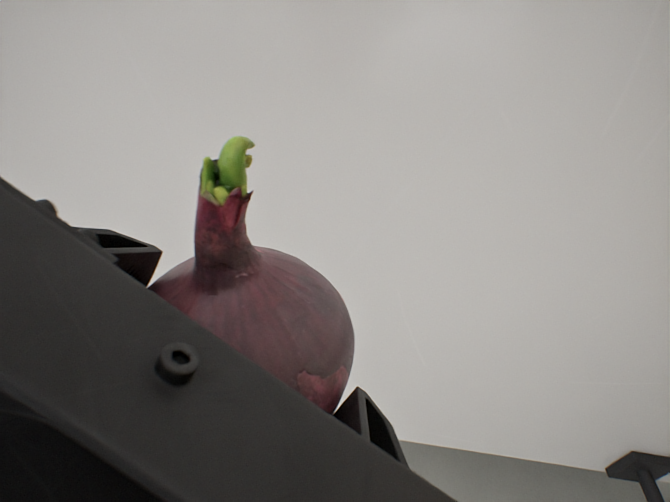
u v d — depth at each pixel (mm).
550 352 424
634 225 316
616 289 360
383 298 391
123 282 57
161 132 296
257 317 108
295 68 260
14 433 53
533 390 471
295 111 278
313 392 111
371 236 343
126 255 106
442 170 298
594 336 403
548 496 782
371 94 267
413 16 236
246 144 90
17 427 54
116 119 292
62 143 308
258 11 241
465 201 314
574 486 804
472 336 417
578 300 373
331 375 117
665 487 810
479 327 407
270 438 50
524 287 367
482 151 286
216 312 107
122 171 320
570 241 331
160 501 54
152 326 54
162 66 266
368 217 331
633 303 370
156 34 253
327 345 117
